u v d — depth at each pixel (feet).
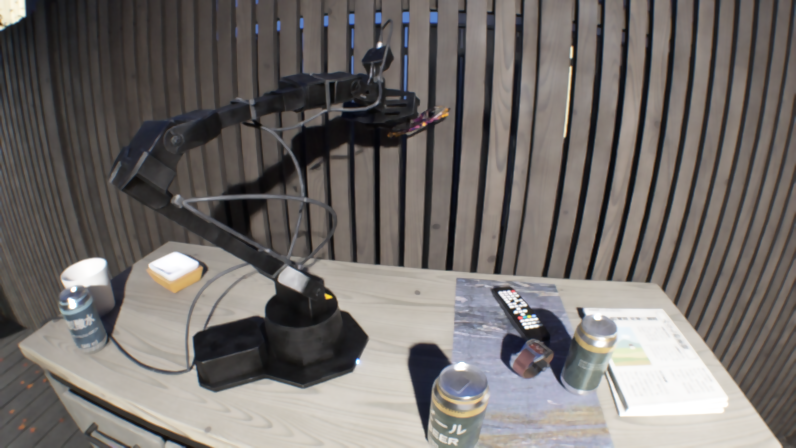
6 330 5.208
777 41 1.788
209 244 3.320
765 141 2.100
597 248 2.753
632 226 2.606
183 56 2.646
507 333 2.089
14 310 5.107
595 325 1.511
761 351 2.810
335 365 1.789
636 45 2.105
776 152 2.107
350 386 1.692
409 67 2.458
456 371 1.286
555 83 2.264
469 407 1.155
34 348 1.570
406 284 2.636
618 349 1.789
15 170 3.573
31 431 3.366
